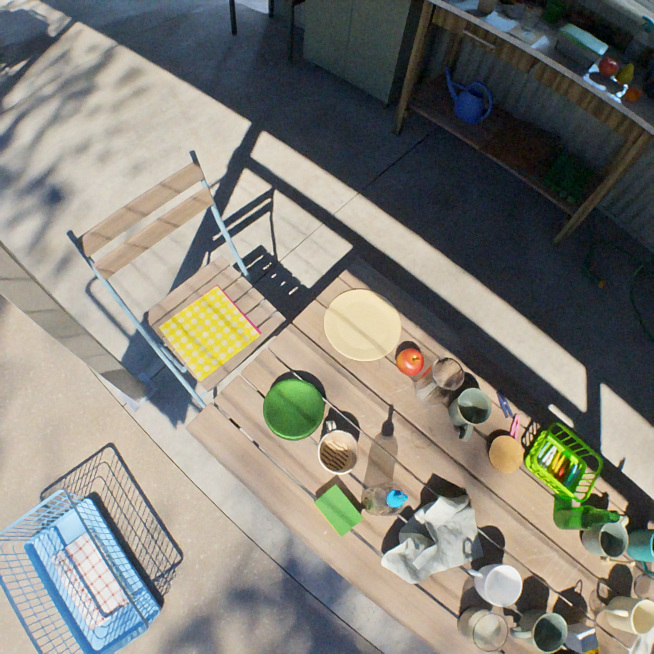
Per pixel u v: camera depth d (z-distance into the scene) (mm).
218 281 1389
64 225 1983
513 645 776
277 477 901
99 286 1856
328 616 1386
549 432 911
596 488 943
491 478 932
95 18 2867
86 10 2929
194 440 1614
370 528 870
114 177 2133
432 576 835
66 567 1352
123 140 2256
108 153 2207
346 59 2364
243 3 3024
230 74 2571
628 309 2049
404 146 2384
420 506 897
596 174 2157
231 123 2360
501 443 943
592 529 847
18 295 826
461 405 985
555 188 2025
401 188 2238
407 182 2261
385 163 2309
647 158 1921
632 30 1538
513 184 2341
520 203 2281
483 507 903
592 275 2078
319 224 2090
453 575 837
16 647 1206
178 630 1318
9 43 2709
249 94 2488
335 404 980
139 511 1482
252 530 1494
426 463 938
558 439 963
